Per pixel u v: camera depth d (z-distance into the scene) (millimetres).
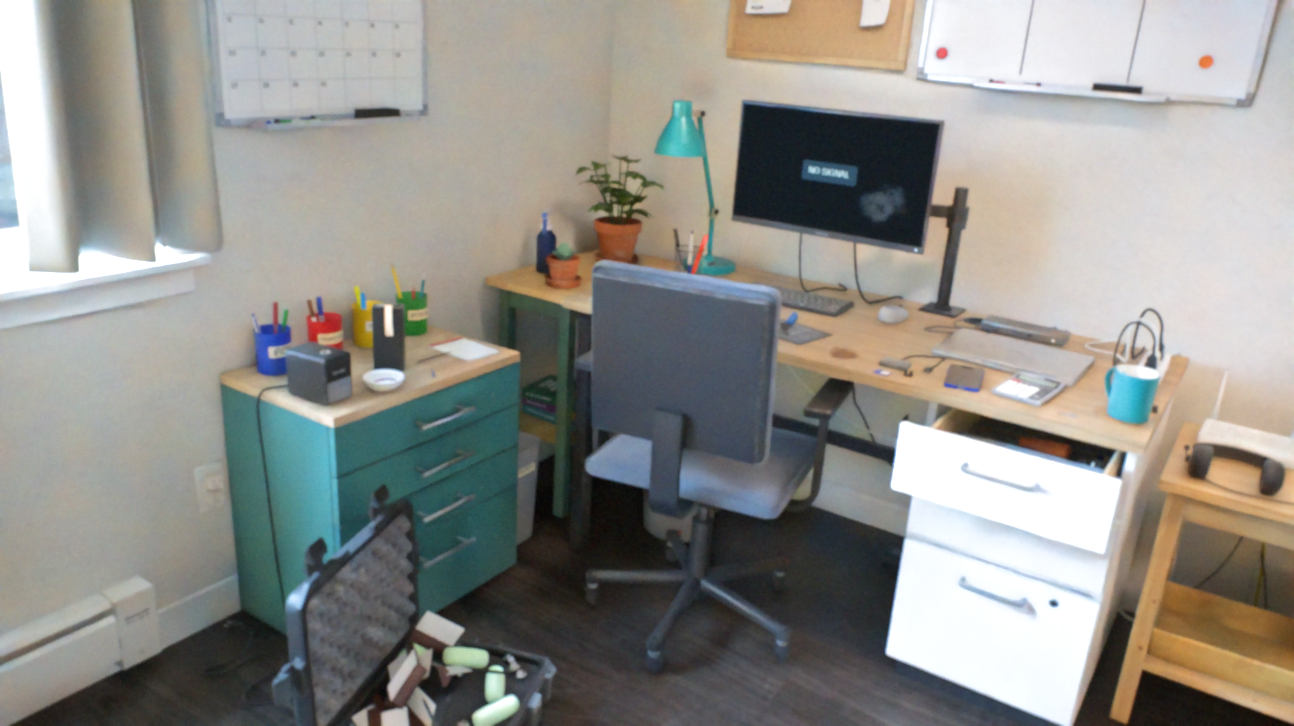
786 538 2908
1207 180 2303
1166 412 2282
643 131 3148
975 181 2602
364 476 2115
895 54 2627
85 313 1936
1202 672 2106
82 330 1939
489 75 2707
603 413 2125
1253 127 2228
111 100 1762
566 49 2950
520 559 2709
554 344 3246
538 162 2964
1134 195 2397
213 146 2078
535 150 2940
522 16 2761
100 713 2038
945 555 2124
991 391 2019
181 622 2276
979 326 2495
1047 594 2017
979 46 2505
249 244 2205
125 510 2105
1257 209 2261
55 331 1896
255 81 2113
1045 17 2403
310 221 2327
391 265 2514
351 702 1888
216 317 2179
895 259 2778
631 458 2250
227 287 2184
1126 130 2373
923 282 2749
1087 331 2535
